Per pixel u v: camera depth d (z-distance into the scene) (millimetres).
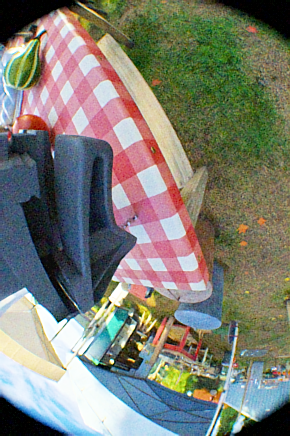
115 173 151
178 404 2013
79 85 103
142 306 2828
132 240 123
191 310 827
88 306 68
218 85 520
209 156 813
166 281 217
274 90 357
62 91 114
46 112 145
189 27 295
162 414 1427
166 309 2331
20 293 135
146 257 206
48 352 1151
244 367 4106
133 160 132
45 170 67
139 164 132
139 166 133
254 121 542
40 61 87
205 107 643
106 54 449
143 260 213
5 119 166
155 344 2065
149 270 221
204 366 2691
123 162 138
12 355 500
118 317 3378
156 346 1975
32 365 599
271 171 643
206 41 339
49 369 716
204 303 852
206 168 806
